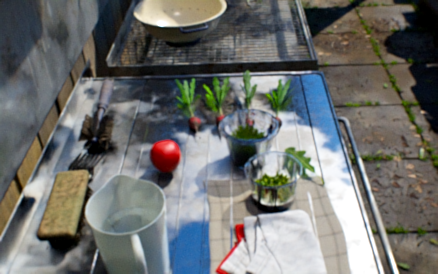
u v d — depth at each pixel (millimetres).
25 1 971
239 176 968
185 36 1413
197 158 1020
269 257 782
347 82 2926
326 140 1043
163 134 1094
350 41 3352
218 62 1367
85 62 1376
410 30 3447
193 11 1587
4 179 867
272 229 828
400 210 2072
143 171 996
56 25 1133
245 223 841
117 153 1044
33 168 1010
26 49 970
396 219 2035
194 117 1097
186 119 1137
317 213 876
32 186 905
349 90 2854
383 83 2897
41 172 947
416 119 2592
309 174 962
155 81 1285
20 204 855
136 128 1118
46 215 843
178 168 997
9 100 893
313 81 1240
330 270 776
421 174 2248
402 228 1986
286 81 1250
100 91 1178
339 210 878
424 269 1831
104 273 796
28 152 988
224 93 1166
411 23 3532
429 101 2720
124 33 1594
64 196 880
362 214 863
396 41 3320
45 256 828
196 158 1020
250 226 838
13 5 919
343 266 778
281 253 787
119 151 1049
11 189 915
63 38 1176
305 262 770
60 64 1152
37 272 802
